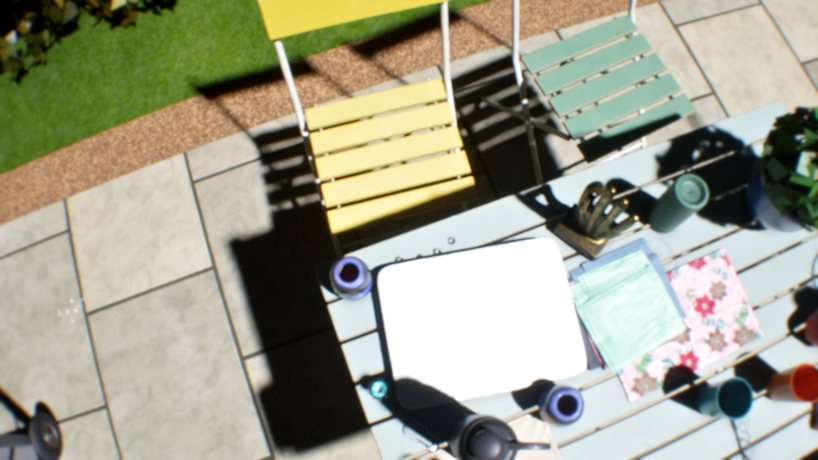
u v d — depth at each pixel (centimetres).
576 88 155.3
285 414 175.1
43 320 182.4
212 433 173.0
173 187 196.1
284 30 128.0
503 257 111.2
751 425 105.1
